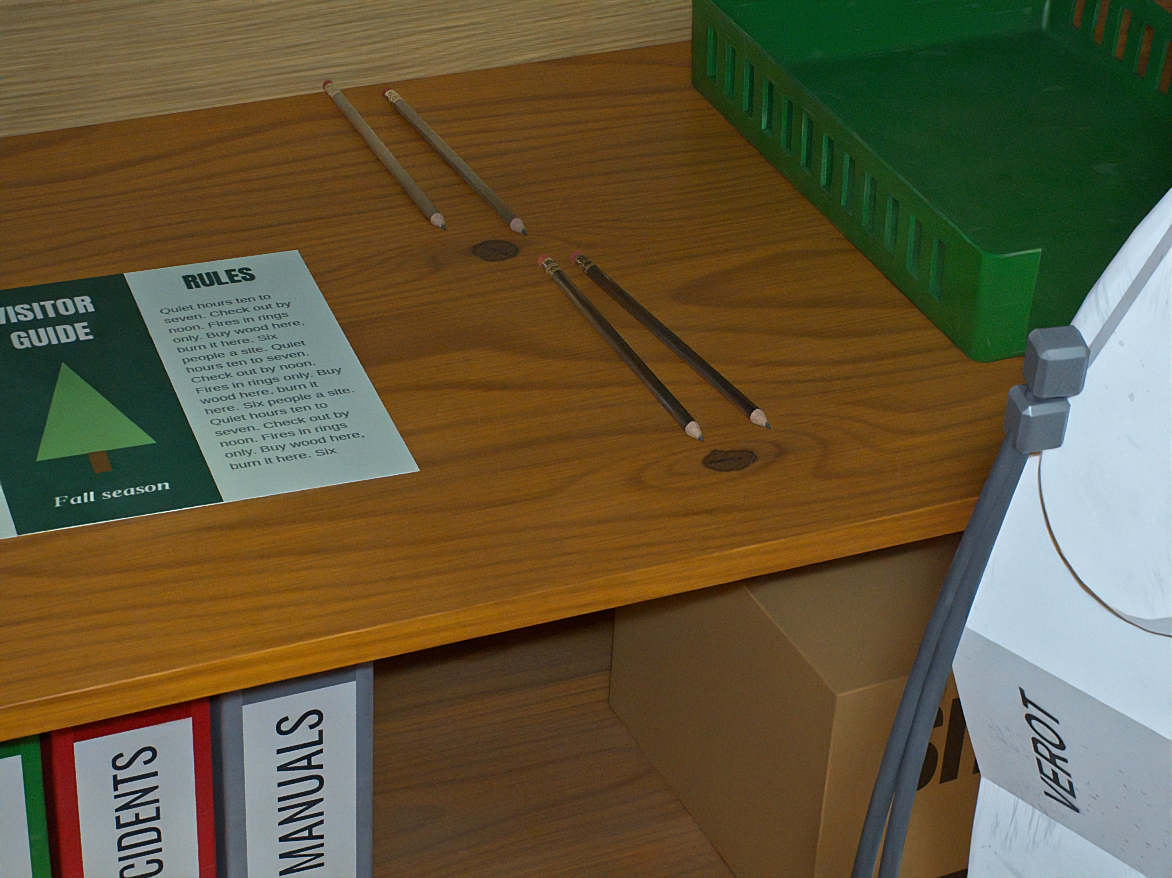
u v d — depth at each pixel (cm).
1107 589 52.1
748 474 125.0
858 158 140.7
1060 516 52.7
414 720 171.8
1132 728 54.4
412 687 174.6
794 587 151.8
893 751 57.1
